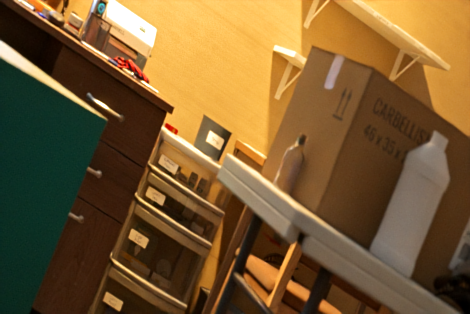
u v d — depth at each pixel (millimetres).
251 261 4548
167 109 4220
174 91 4928
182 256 4919
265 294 4374
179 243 5001
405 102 2361
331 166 2346
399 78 5156
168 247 4992
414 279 2415
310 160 2445
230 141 5007
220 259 5051
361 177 2355
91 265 4235
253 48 4989
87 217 4213
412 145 2378
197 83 4948
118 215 4239
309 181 2412
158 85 4910
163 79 4912
